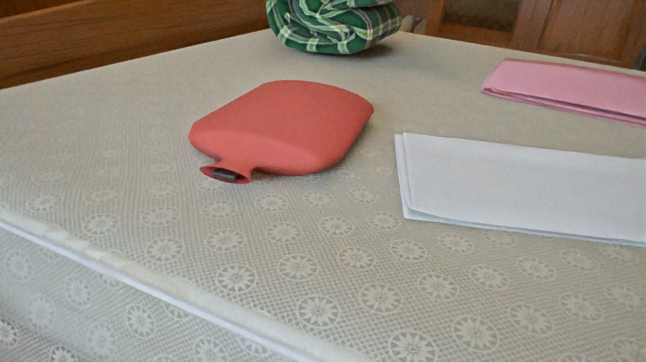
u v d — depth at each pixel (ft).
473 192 1.734
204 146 1.744
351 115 2.048
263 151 1.663
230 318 1.159
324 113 1.960
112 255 1.306
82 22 2.957
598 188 1.860
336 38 3.306
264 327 1.126
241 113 1.852
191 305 1.189
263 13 4.790
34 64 2.755
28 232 1.398
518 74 3.310
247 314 1.153
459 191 1.729
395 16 3.920
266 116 1.826
